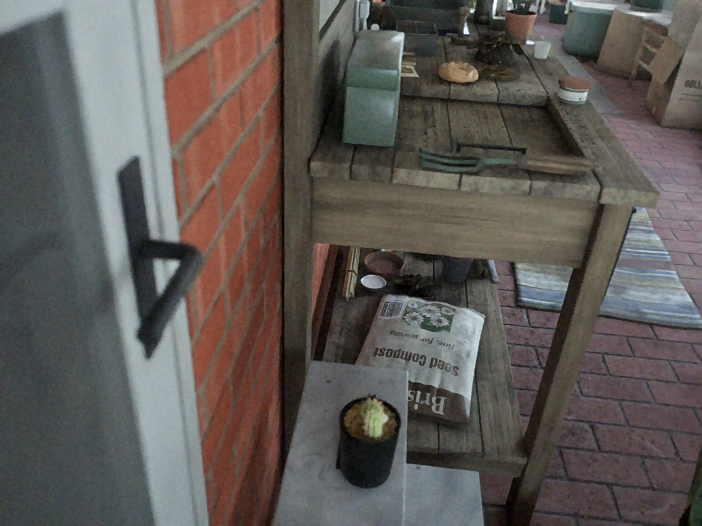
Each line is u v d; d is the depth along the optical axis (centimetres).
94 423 44.6
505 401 147.8
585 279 109.0
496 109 138.3
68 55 36.4
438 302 171.7
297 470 94.9
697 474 91.6
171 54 50.8
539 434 129.2
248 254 85.8
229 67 67.4
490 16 203.0
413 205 107.5
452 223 108.6
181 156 55.4
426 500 121.2
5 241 32.1
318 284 182.8
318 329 197.5
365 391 110.3
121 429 49.5
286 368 126.6
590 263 107.2
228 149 70.3
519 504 141.0
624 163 106.7
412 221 109.2
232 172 73.2
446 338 157.4
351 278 184.9
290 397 130.7
